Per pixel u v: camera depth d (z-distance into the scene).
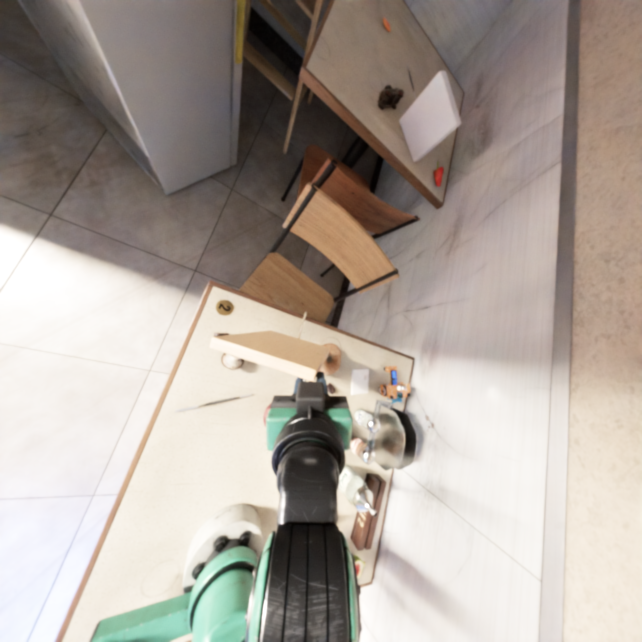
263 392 0.465
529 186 0.593
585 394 0.381
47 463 0.783
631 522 0.305
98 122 0.900
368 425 0.518
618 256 0.403
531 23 0.790
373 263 0.644
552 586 0.339
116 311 0.898
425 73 0.836
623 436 0.333
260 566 0.082
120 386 0.892
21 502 0.749
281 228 1.282
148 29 0.499
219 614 0.278
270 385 0.474
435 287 0.761
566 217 0.488
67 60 0.666
